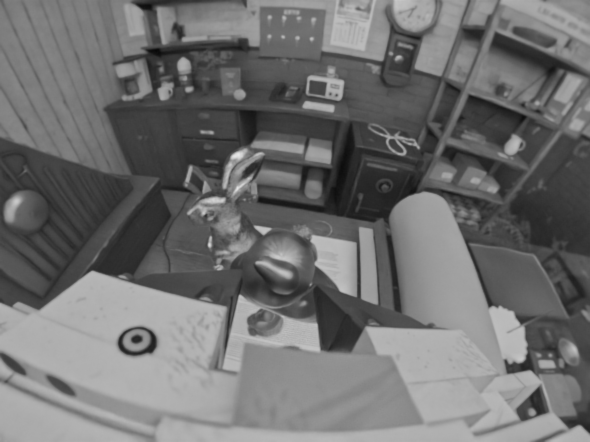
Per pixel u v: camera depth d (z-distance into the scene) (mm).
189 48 1436
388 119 1643
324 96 1473
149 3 1120
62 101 1106
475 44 1070
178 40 1250
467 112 1421
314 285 107
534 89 1124
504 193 1833
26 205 228
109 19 1210
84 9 995
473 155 1661
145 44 1411
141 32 1333
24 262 242
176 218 614
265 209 658
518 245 557
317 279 141
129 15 1228
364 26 1180
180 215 623
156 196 530
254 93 1526
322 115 1299
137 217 469
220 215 328
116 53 1403
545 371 284
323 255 558
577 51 844
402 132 1631
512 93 1204
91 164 1502
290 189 2008
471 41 1065
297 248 97
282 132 1893
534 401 419
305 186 1932
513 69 1091
